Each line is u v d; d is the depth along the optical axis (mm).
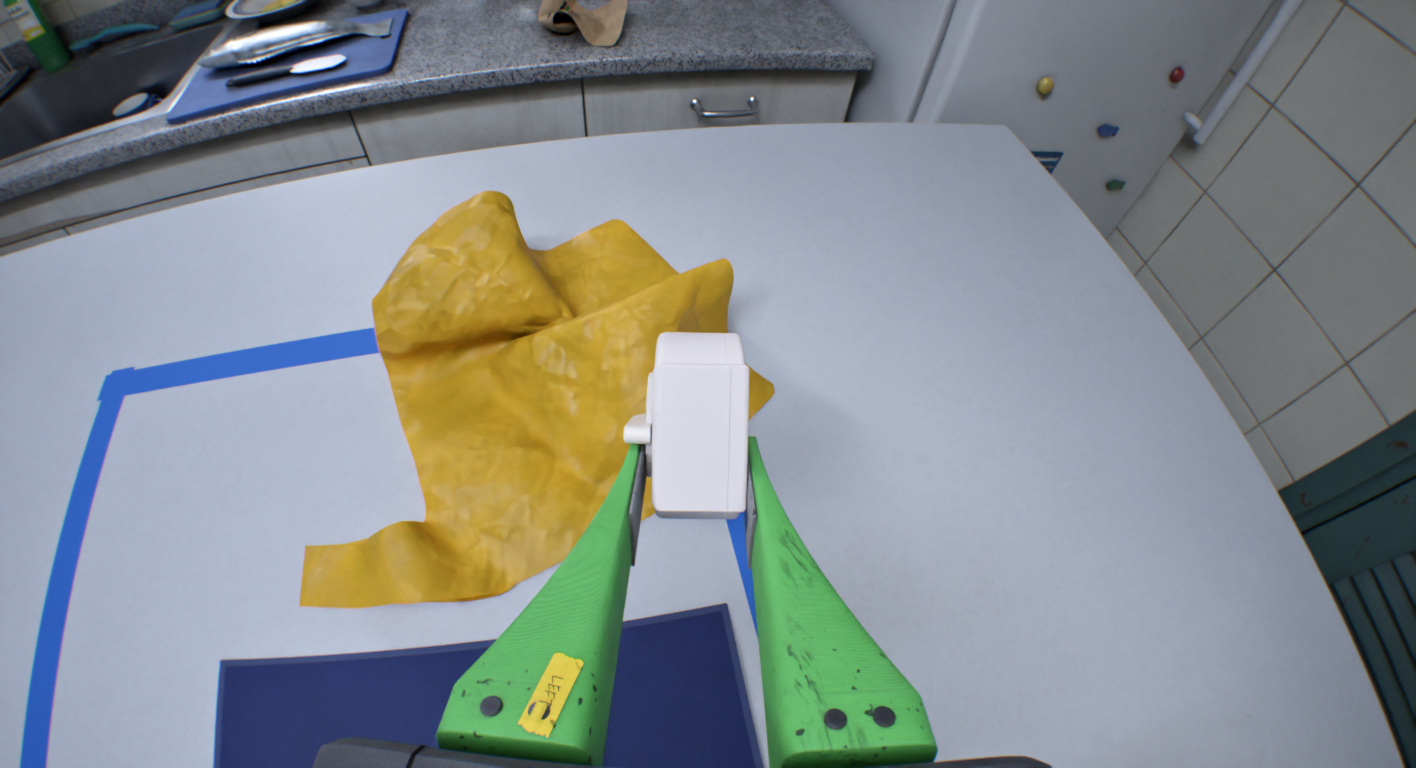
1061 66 680
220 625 298
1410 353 527
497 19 794
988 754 291
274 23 808
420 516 355
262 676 282
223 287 453
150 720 256
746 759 286
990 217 574
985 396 439
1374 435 589
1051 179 633
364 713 280
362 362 418
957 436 416
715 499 174
